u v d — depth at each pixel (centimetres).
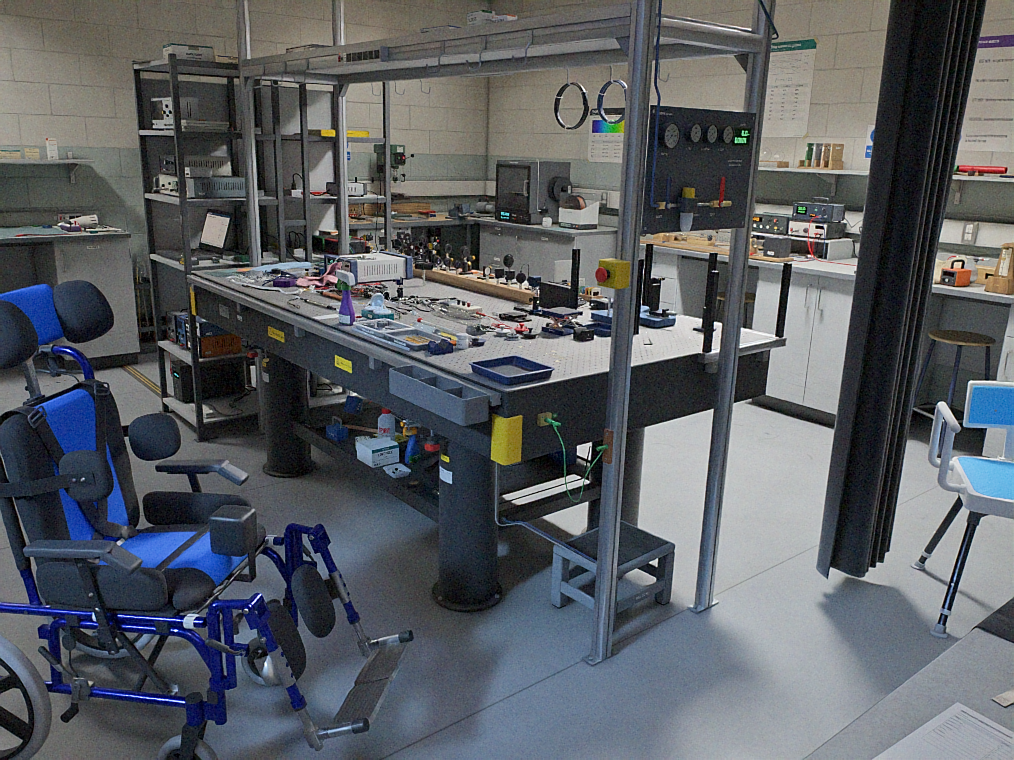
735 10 566.0
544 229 651.8
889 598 298.0
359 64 307.7
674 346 273.5
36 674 196.3
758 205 569.0
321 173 503.8
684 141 225.5
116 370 556.4
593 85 676.9
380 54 295.1
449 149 768.5
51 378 534.0
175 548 208.9
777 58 547.0
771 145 560.1
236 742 217.6
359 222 658.3
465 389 226.8
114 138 590.9
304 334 308.3
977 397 299.7
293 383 380.0
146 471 391.0
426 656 256.4
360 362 278.9
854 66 508.4
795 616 284.7
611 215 682.8
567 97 701.8
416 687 241.7
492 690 241.4
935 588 305.9
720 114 232.4
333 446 352.9
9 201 559.6
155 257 442.6
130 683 239.8
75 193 583.3
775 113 554.1
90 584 186.0
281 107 479.3
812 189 541.8
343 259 372.6
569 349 265.3
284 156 487.0
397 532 337.3
